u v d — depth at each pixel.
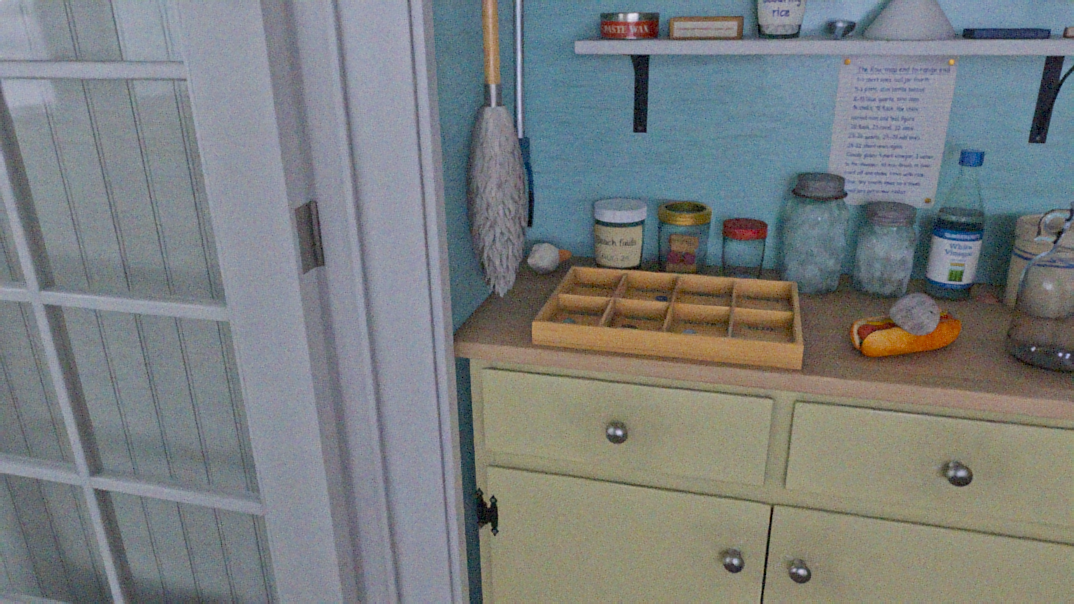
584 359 1.061
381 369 1.101
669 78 1.310
